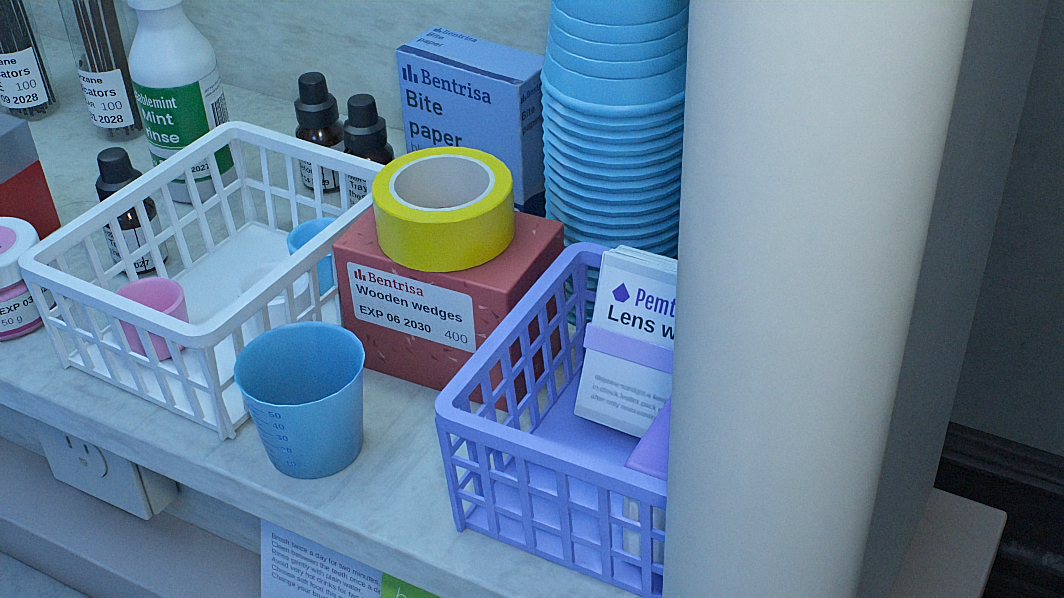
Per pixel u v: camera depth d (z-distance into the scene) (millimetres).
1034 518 1710
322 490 480
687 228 268
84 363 534
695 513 310
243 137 589
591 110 480
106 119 686
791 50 222
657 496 390
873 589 554
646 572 423
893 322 266
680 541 323
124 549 673
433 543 457
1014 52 458
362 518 468
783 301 256
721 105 239
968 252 511
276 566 624
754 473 288
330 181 642
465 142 579
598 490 405
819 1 215
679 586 333
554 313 522
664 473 407
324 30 682
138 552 671
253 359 483
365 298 509
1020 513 1717
